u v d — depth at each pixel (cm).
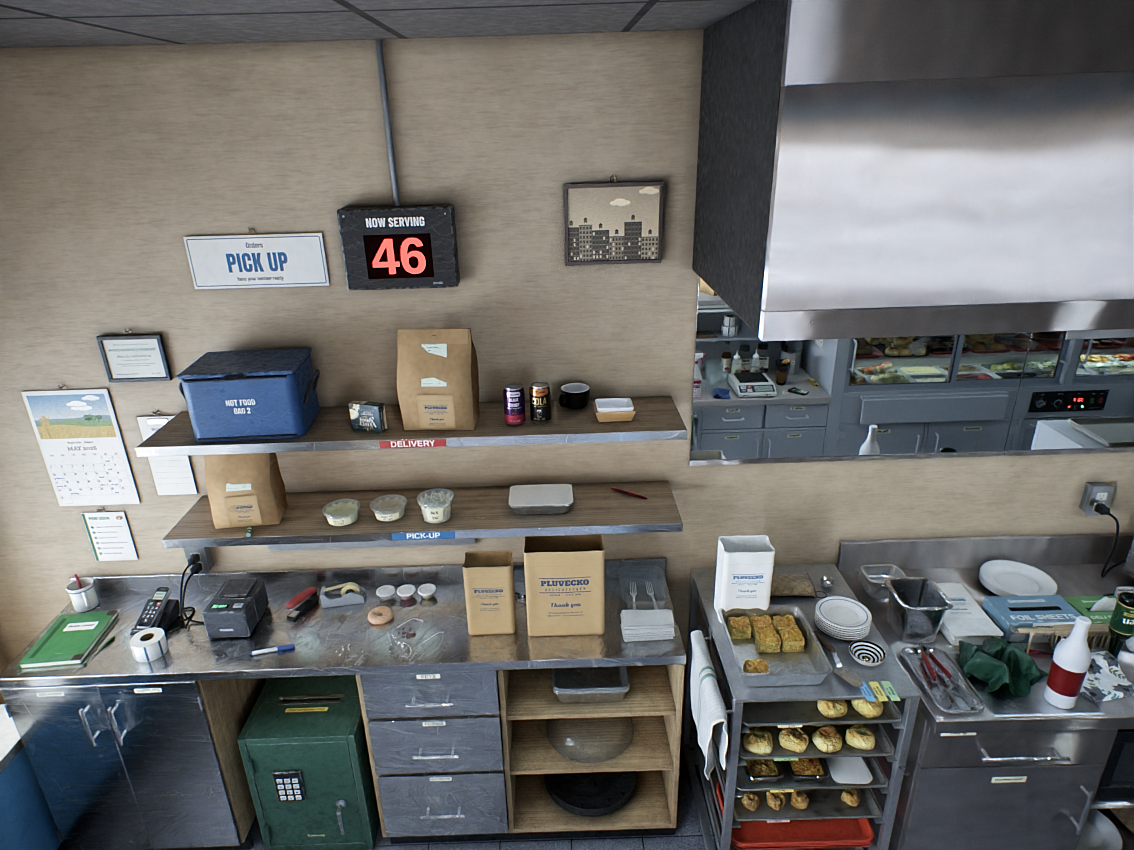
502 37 204.4
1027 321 156.0
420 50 205.4
